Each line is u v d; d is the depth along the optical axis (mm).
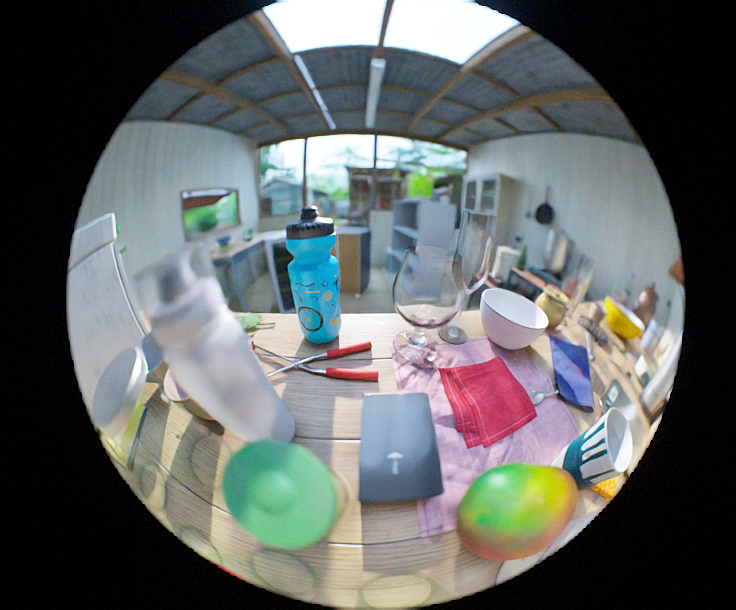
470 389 198
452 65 393
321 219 206
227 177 1492
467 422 156
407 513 77
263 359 235
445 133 1848
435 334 311
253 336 276
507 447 119
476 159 2122
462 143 2269
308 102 1102
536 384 182
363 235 1946
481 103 815
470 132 1606
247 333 281
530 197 1324
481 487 63
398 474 95
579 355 203
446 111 1238
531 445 108
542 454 90
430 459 105
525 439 119
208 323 64
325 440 146
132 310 122
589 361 188
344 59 452
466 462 117
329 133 2020
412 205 2327
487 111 891
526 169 1229
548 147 771
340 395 200
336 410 181
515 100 513
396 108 1389
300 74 511
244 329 289
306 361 236
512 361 238
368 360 256
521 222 1573
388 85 864
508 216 1740
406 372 236
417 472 96
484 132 1494
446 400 190
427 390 208
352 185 3782
